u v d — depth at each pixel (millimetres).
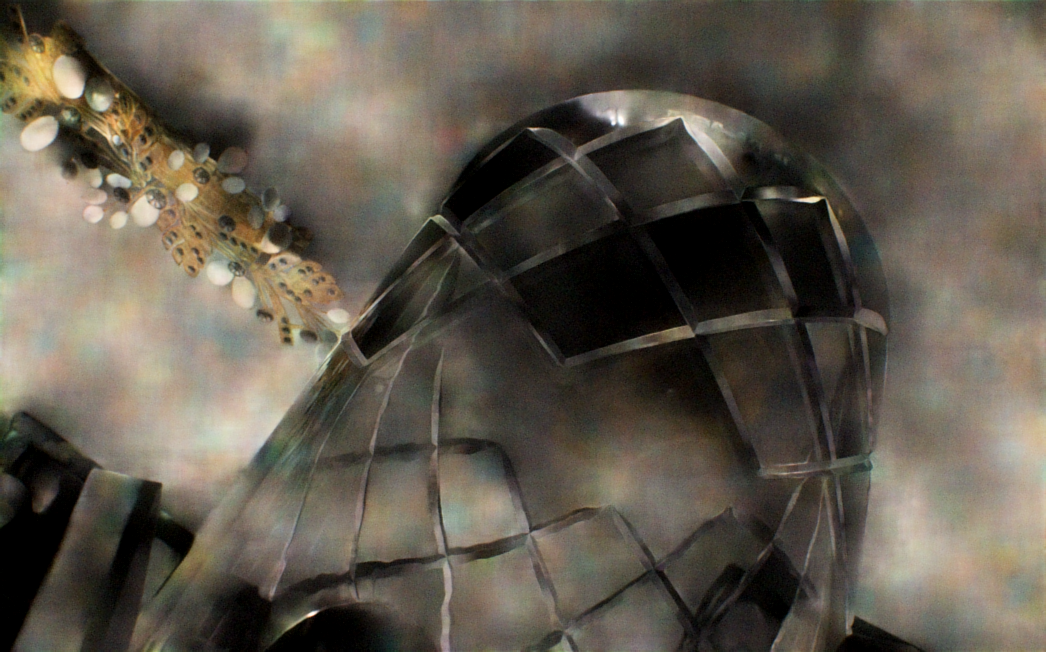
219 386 317
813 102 234
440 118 258
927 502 275
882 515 280
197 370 316
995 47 219
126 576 116
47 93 268
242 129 274
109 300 312
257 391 314
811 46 229
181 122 277
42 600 111
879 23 223
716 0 229
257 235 278
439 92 255
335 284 278
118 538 119
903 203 240
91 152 273
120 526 121
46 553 121
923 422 264
